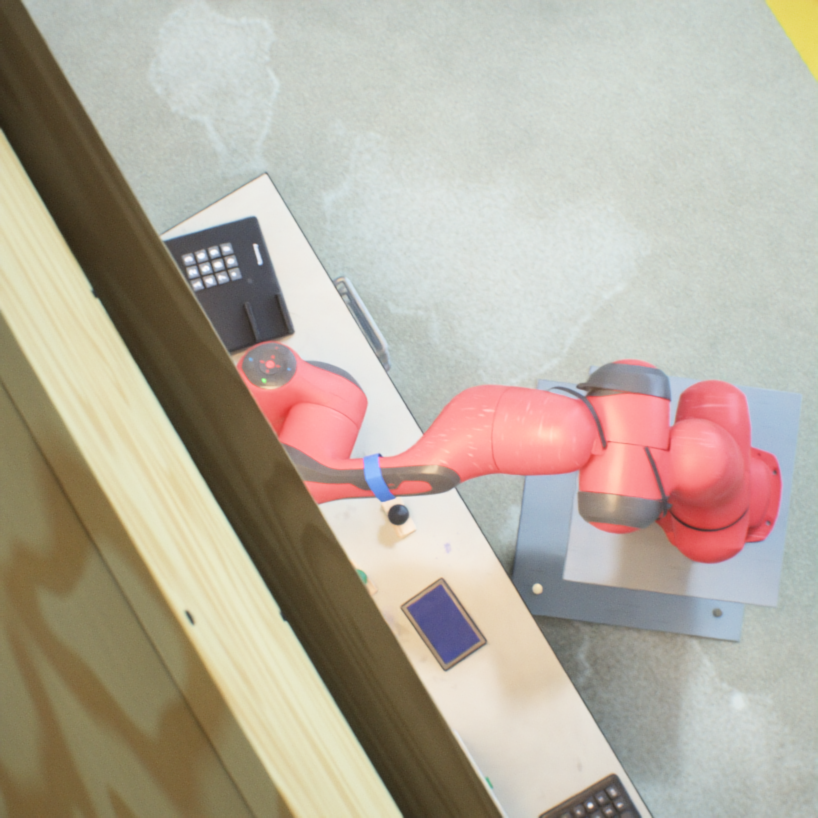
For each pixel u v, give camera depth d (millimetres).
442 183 4090
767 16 4109
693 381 3289
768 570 3258
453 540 3105
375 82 4112
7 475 881
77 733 870
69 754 869
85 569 876
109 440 1008
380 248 4080
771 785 3966
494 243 4076
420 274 4073
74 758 869
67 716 871
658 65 4104
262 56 4121
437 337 4061
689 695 3986
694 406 2910
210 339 1484
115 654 873
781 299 4055
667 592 3258
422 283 4072
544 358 4053
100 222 1494
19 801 868
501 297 4066
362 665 1460
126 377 1329
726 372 4044
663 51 4106
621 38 4111
